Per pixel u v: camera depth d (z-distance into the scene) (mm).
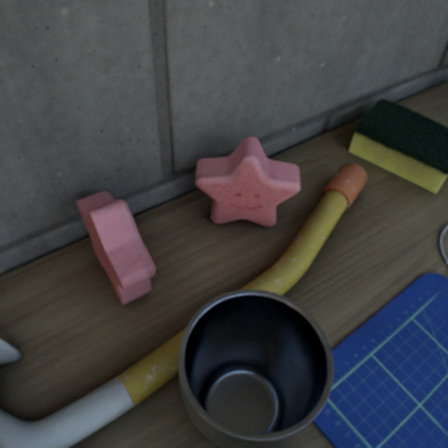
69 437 257
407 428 283
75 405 267
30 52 244
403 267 370
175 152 373
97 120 305
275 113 413
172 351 291
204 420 202
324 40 380
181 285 350
